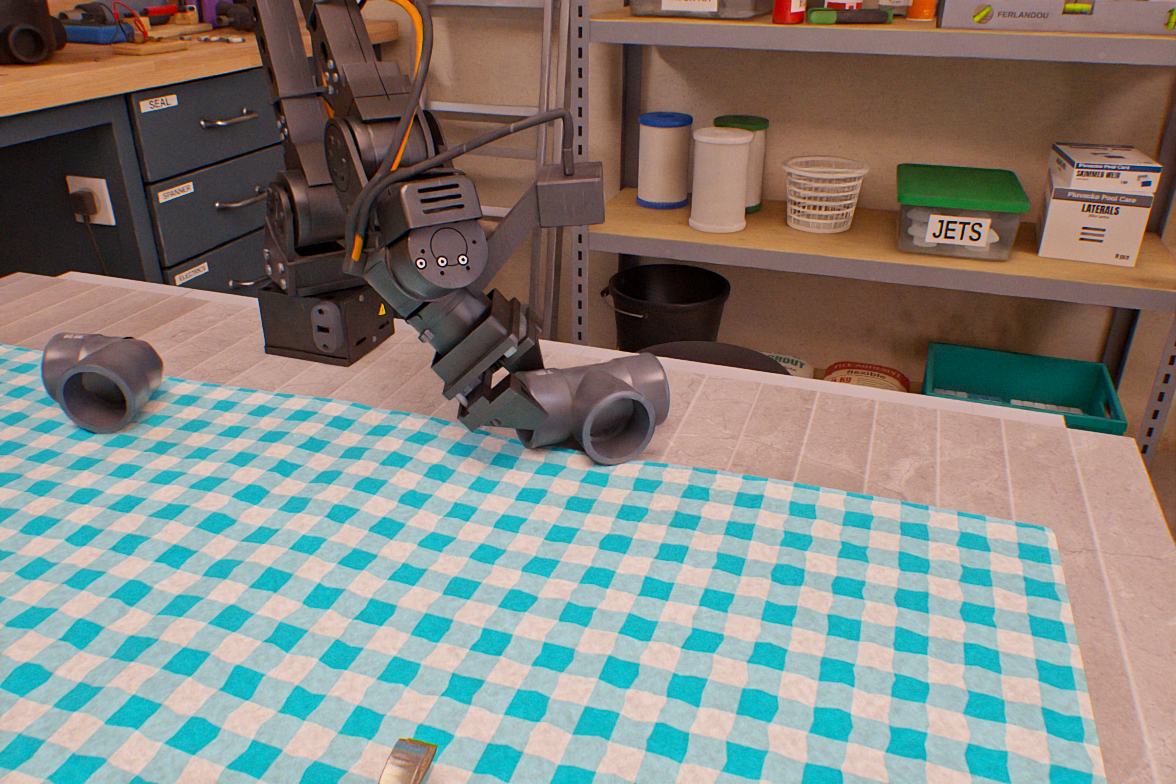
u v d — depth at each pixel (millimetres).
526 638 536
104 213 1654
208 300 1039
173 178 1709
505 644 532
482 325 664
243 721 479
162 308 1016
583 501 668
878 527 641
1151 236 1953
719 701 494
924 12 1785
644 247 1944
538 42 2250
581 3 1774
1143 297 1674
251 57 1807
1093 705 498
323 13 680
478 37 2293
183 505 654
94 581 579
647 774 451
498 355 661
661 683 505
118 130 1586
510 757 460
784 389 842
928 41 1613
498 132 625
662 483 691
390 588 576
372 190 624
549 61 2098
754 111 2155
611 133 2287
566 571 595
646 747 465
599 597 571
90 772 448
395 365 885
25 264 1783
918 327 2243
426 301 652
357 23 690
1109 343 2102
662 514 654
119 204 1641
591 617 554
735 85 2145
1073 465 724
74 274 1125
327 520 639
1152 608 570
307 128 823
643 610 560
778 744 468
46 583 578
